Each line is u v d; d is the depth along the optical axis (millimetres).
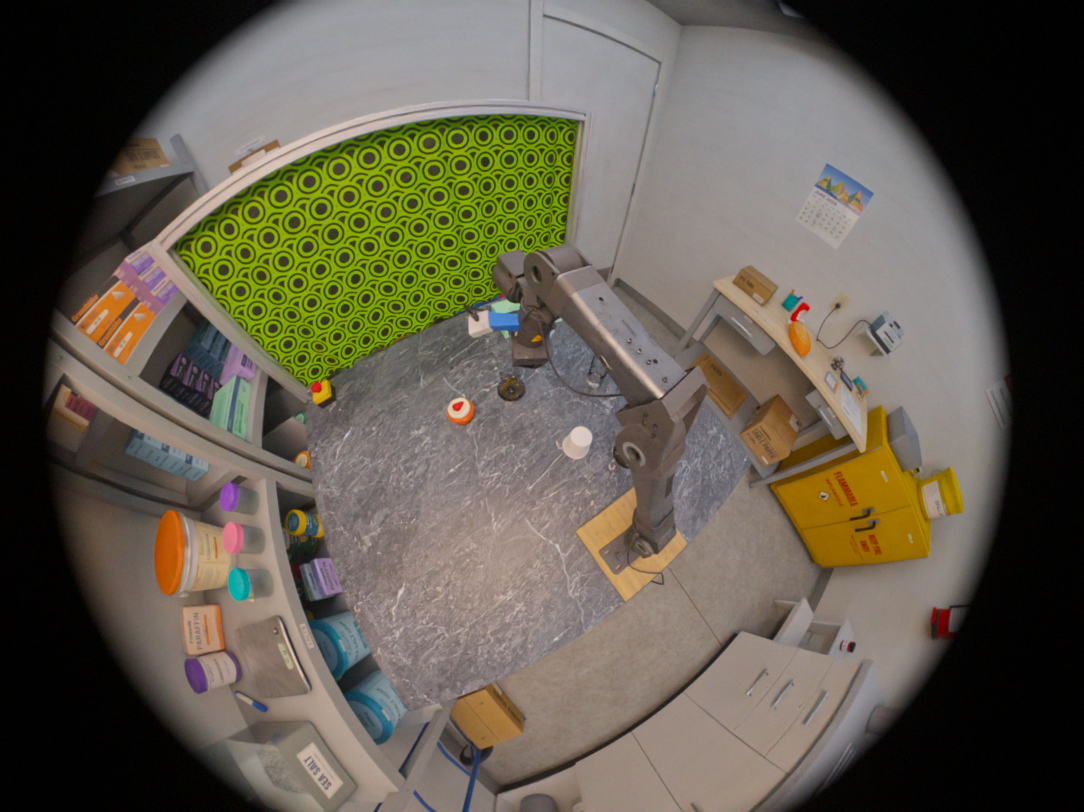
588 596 450
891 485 382
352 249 489
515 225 700
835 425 628
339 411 673
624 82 573
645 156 1077
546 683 774
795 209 602
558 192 659
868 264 389
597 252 1773
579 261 254
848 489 636
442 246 641
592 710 671
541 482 585
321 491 544
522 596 452
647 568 461
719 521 1169
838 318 682
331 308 570
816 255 642
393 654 356
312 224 363
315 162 256
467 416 616
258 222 265
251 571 295
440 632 399
